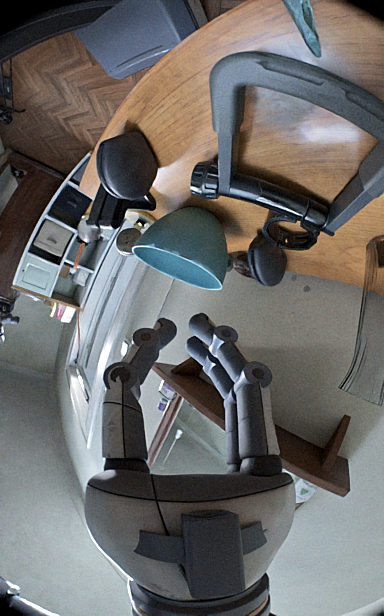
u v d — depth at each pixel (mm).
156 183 257
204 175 158
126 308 875
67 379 1457
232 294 520
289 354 372
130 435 65
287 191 155
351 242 192
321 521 149
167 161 194
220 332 116
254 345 433
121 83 309
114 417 69
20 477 570
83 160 959
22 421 1239
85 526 542
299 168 131
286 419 327
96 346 1719
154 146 165
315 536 126
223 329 119
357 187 92
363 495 128
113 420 68
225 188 168
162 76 52
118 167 150
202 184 166
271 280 320
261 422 70
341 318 314
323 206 151
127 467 53
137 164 167
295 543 140
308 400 312
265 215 246
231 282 535
